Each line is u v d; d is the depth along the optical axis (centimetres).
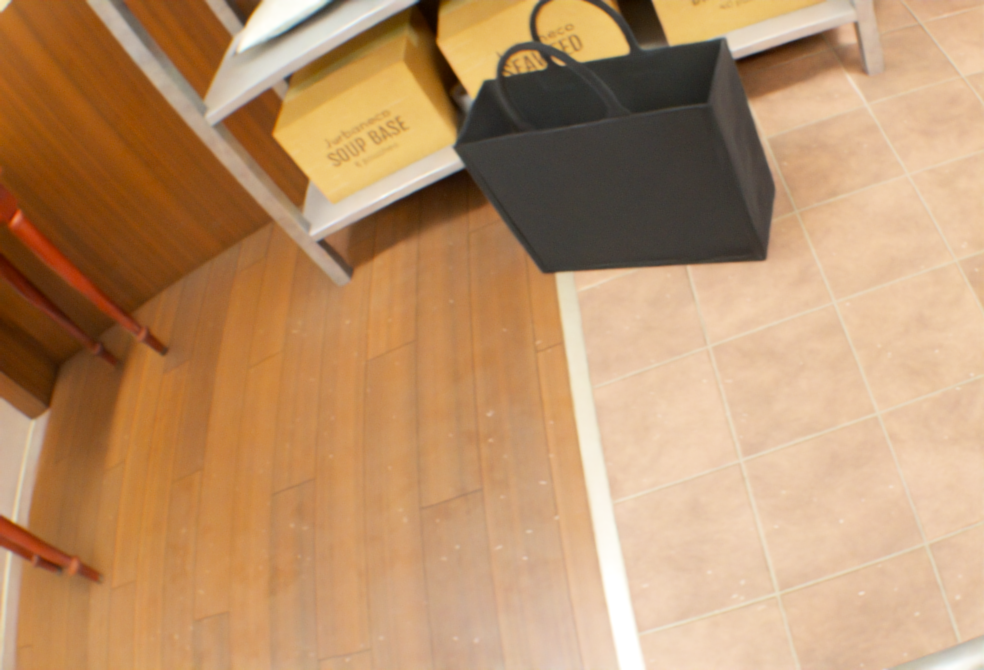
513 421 124.5
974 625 90.7
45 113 124.3
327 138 130.7
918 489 101.6
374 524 122.1
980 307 112.2
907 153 130.6
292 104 129.4
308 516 127.0
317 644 113.5
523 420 124.1
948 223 121.1
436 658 107.2
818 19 130.8
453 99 142.3
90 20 112.9
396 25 131.6
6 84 112.2
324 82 129.2
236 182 164.6
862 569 98.3
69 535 148.0
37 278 160.3
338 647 112.2
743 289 125.1
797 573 100.4
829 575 99.1
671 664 98.6
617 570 106.9
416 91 128.8
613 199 118.2
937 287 115.9
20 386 168.2
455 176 161.6
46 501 158.7
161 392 160.0
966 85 135.5
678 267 131.0
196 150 152.6
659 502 110.8
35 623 137.7
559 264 135.5
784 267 125.2
